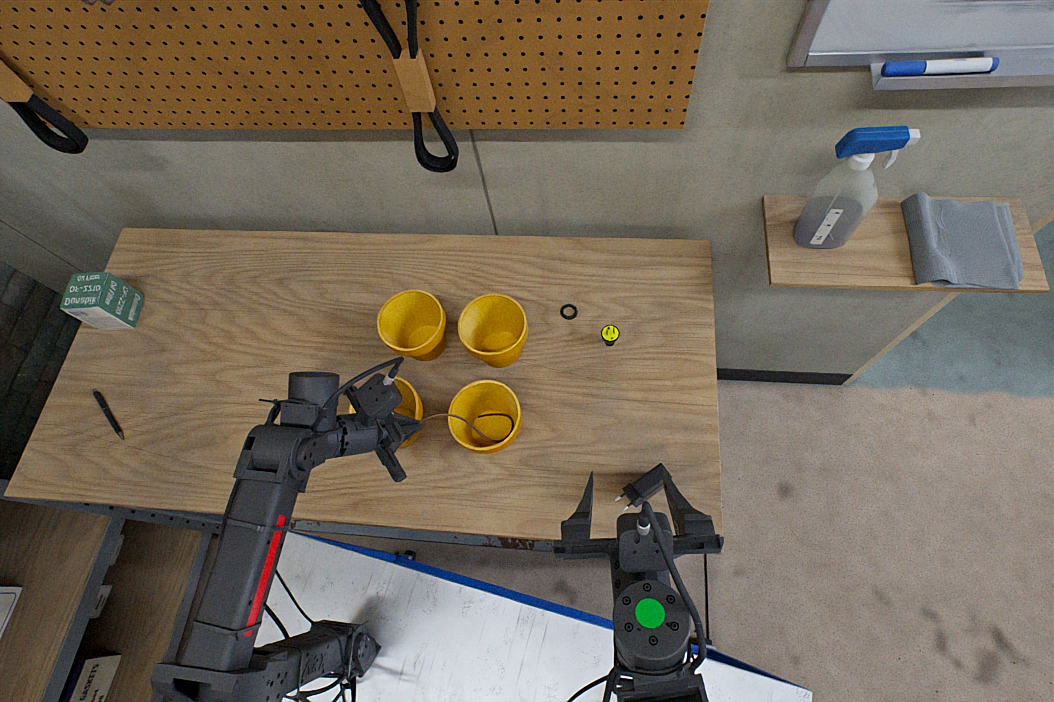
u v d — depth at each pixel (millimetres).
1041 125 900
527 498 1003
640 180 1090
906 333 1567
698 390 1053
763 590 1717
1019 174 997
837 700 1593
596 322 1126
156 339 1199
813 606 1688
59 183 1261
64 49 855
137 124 987
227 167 1158
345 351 1149
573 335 1119
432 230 1304
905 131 813
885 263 1017
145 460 1094
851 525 1767
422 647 968
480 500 1009
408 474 1038
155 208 1317
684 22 729
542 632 961
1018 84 765
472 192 1167
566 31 754
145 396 1148
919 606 1666
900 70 775
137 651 1692
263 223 1336
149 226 1391
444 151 1063
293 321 1187
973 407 1876
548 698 922
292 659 699
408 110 904
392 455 814
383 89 869
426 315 1124
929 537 1735
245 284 1235
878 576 1705
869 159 852
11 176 1254
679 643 455
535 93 852
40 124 966
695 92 893
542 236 1217
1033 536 1713
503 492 1011
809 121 926
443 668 952
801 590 1708
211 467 1076
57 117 945
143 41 828
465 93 863
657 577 549
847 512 1782
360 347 1150
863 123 921
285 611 1010
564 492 1002
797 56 800
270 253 1262
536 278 1177
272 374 1143
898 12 738
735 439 1902
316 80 864
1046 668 1585
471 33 769
